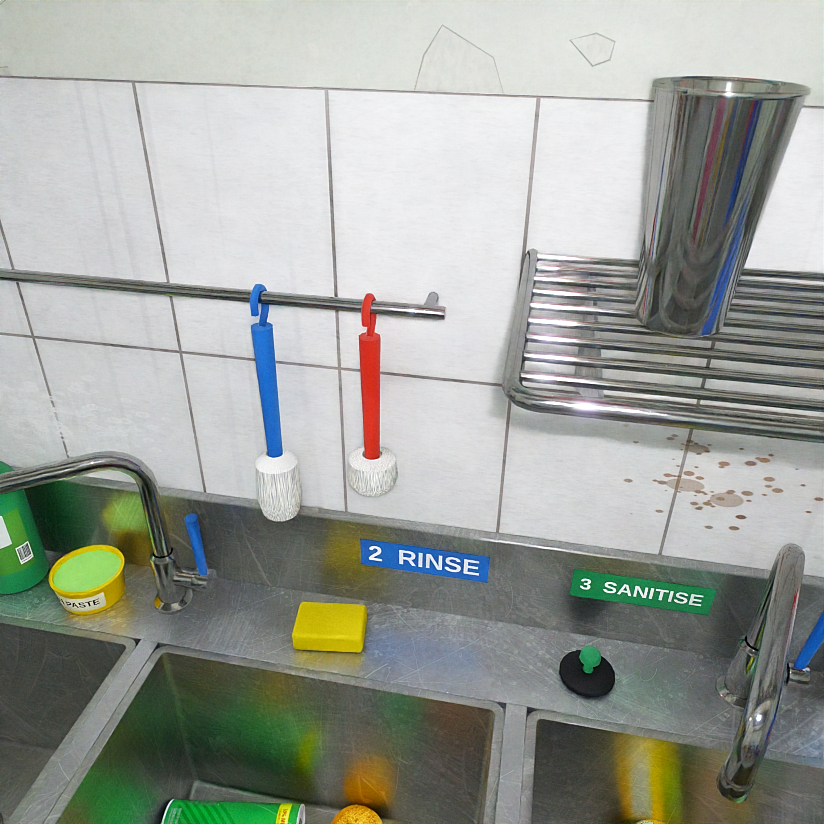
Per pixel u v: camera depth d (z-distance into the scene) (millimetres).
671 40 599
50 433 964
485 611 946
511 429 818
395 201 710
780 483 786
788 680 811
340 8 636
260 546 967
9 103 737
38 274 779
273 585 1001
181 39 676
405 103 661
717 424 430
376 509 919
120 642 913
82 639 923
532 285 618
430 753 897
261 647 908
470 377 794
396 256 739
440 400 817
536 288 611
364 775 948
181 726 970
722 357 508
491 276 730
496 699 845
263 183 727
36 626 934
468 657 898
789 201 640
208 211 755
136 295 825
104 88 710
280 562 975
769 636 602
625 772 842
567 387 777
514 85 640
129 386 896
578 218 684
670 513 834
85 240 802
